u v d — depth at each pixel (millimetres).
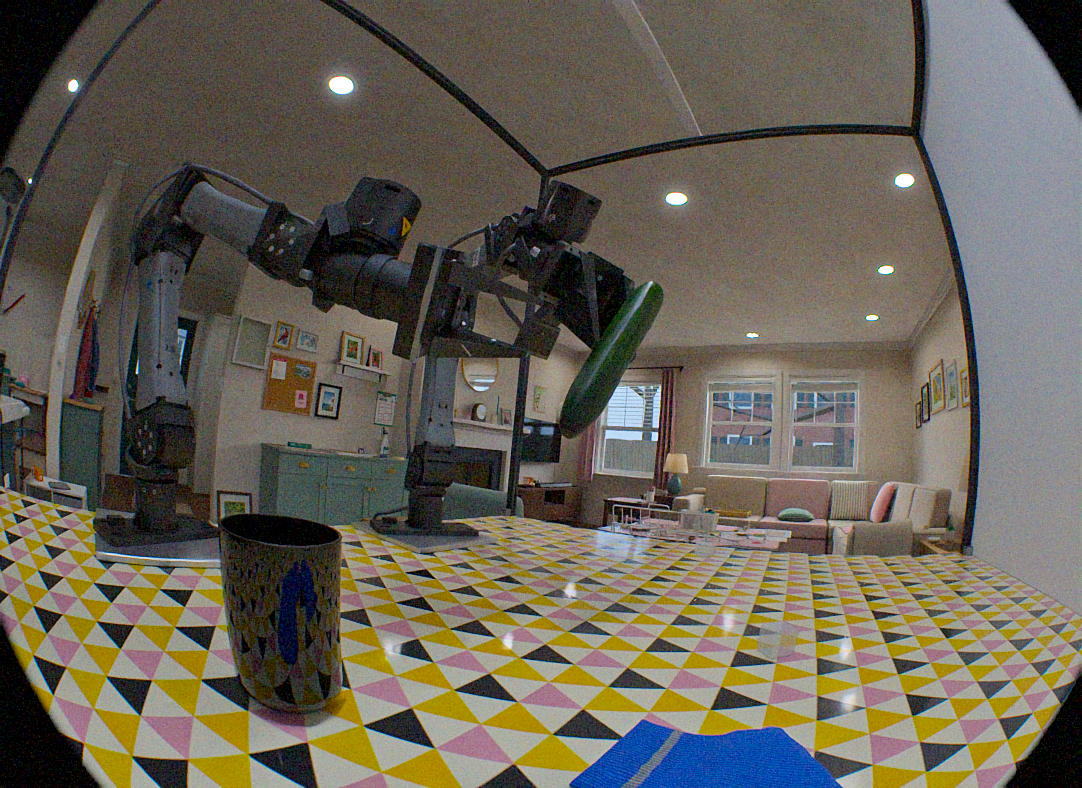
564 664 307
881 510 3411
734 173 2162
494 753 180
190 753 88
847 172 1850
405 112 1887
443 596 440
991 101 245
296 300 3255
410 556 583
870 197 1987
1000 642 171
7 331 1375
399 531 670
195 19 813
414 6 1190
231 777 90
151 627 176
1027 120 160
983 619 238
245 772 100
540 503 5500
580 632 379
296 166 2283
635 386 6549
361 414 3849
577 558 695
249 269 2856
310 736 154
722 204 2505
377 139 2103
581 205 493
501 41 1425
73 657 73
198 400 3949
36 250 1709
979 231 475
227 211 366
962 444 2342
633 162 2235
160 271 354
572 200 491
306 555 180
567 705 242
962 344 2349
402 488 3710
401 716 201
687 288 3964
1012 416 407
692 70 1474
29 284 1705
